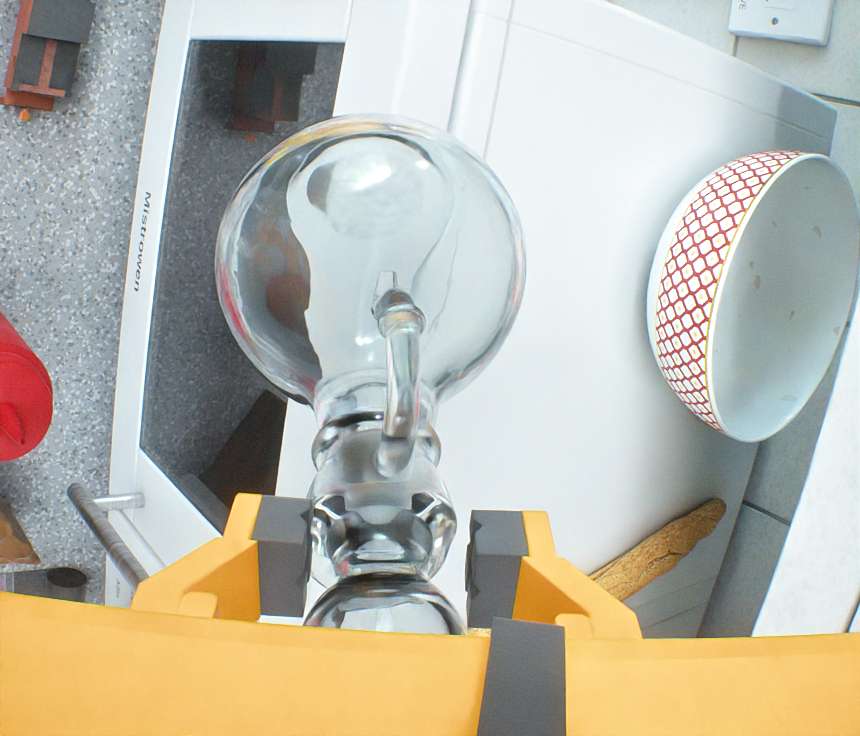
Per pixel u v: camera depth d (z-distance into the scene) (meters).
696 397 0.406
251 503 0.166
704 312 0.380
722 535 0.596
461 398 0.393
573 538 0.481
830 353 0.470
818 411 0.592
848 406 0.274
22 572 0.574
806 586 0.285
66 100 0.502
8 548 0.494
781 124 0.490
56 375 0.552
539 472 0.444
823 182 0.437
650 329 0.425
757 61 0.618
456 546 0.423
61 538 0.587
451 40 0.334
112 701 0.105
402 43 0.324
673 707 0.111
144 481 0.528
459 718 0.108
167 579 0.141
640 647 0.122
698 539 0.534
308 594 0.382
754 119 0.471
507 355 0.403
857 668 0.116
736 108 0.457
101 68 0.508
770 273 0.490
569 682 0.115
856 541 0.271
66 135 0.509
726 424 0.448
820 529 0.282
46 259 0.525
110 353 0.572
